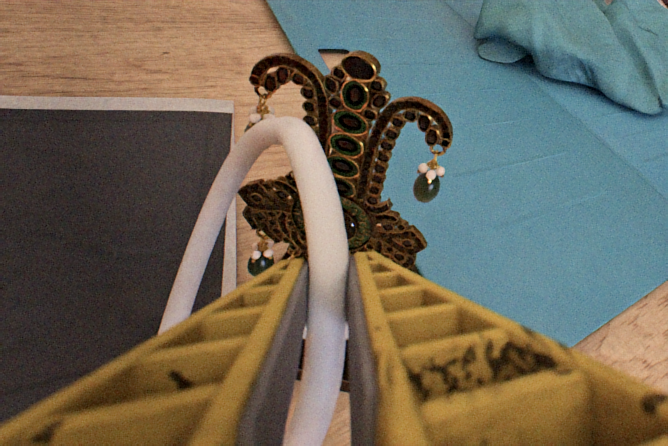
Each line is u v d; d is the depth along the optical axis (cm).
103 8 33.5
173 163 23.5
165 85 28.9
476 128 35.9
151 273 18.6
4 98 23.4
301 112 31.5
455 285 22.7
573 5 48.2
